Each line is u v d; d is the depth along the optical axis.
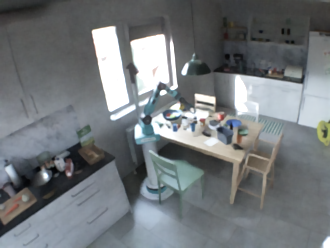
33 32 1.319
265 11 3.659
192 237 2.003
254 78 3.957
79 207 1.749
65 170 1.662
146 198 2.552
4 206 1.342
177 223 2.191
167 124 2.653
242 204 2.301
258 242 1.813
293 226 1.877
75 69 1.704
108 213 2.068
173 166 1.884
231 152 2.069
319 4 2.903
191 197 2.521
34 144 1.836
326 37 2.644
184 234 2.049
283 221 1.967
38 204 1.428
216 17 4.119
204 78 4.241
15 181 1.601
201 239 1.967
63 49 1.563
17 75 1.311
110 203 2.064
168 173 2.009
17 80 1.321
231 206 2.303
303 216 1.954
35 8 1.523
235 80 4.256
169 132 2.572
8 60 1.226
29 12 1.492
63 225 1.630
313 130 3.453
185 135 2.468
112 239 2.053
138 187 2.780
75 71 1.709
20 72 1.325
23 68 1.336
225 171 2.869
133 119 2.909
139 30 2.684
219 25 4.295
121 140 2.814
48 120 1.916
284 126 3.723
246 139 2.240
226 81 4.407
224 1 4.101
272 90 3.812
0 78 1.210
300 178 2.483
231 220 2.125
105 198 1.993
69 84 1.693
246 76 4.052
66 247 1.684
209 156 3.226
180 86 3.627
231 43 4.478
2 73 1.214
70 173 1.687
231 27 4.102
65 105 1.708
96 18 2.068
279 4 3.406
